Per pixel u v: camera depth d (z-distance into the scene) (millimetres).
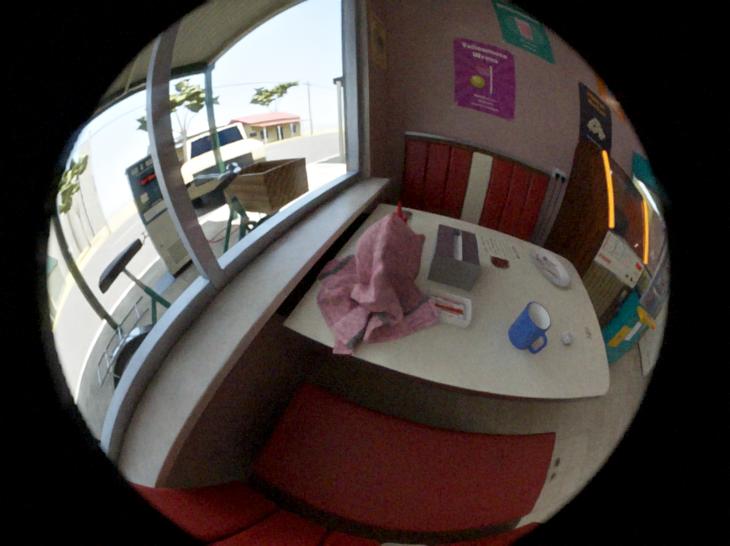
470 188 1084
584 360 248
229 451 396
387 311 393
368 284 481
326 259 653
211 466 291
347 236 755
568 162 618
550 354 306
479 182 1034
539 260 576
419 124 1022
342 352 373
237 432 452
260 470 320
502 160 881
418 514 213
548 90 361
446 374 329
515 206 993
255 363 537
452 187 1136
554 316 386
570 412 501
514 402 750
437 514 197
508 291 476
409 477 326
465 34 370
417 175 1190
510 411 716
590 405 416
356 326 394
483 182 1021
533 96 481
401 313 396
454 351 364
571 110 332
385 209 853
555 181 775
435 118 949
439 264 476
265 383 601
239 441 457
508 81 511
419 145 1065
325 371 1031
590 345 271
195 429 281
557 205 863
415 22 422
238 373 464
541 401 245
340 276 534
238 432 457
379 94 818
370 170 1038
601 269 471
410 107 958
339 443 422
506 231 1114
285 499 277
